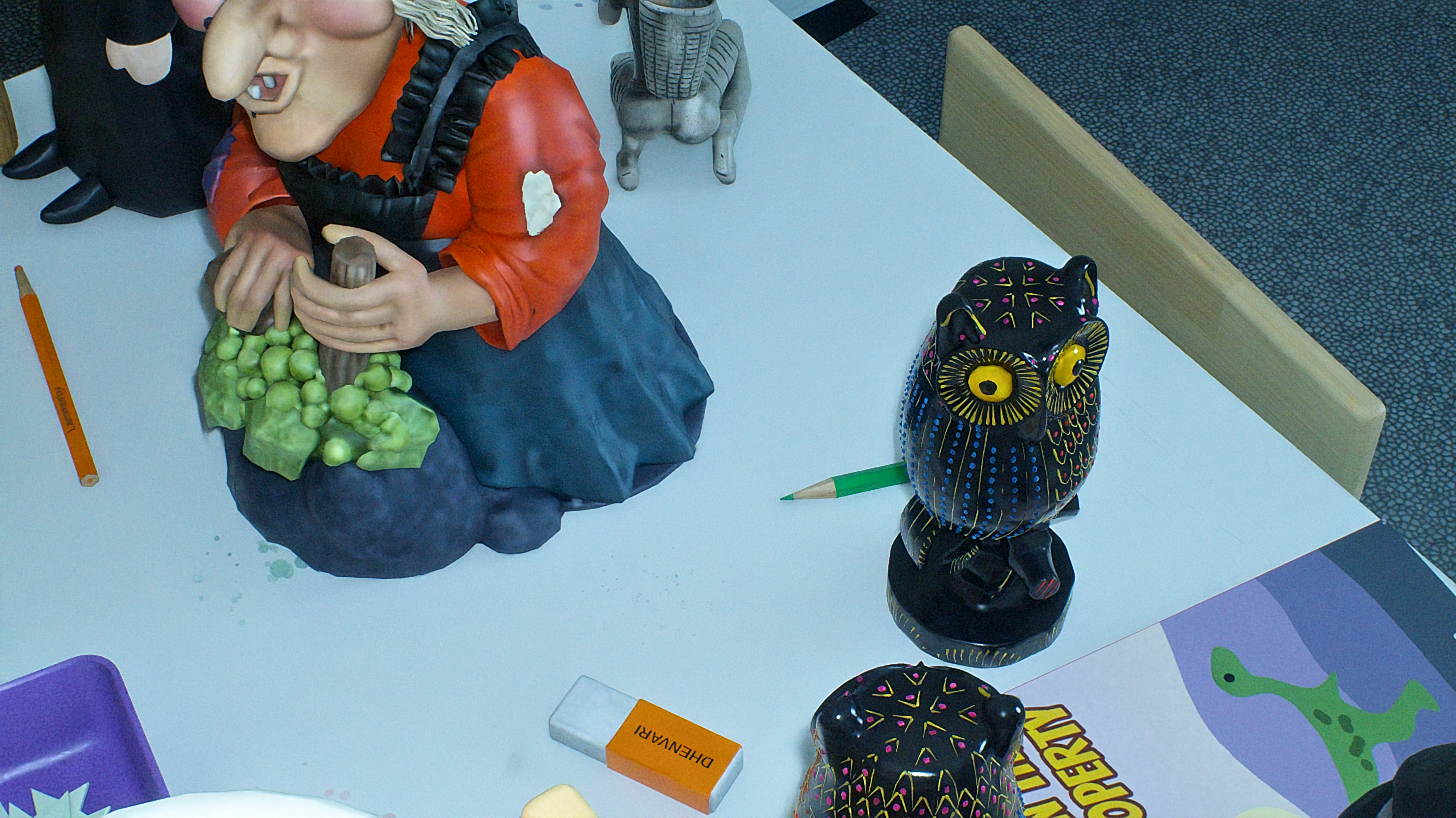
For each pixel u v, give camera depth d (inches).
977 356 27.16
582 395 32.14
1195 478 33.03
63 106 36.06
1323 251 76.91
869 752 23.09
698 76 35.59
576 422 32.02
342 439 30.15
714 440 33.51
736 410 33.90
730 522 32.49
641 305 32.80
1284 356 36.12
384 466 30.50
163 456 33.31
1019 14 85.29
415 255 30.23
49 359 34.21
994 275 27.50
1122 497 32.79
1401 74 83.04
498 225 29.16
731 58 37.84
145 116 35.34
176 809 9.75
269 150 28.80
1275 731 29.37
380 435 30.19
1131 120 81.32
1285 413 36.72
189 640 31.12
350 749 29.96
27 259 36.04
